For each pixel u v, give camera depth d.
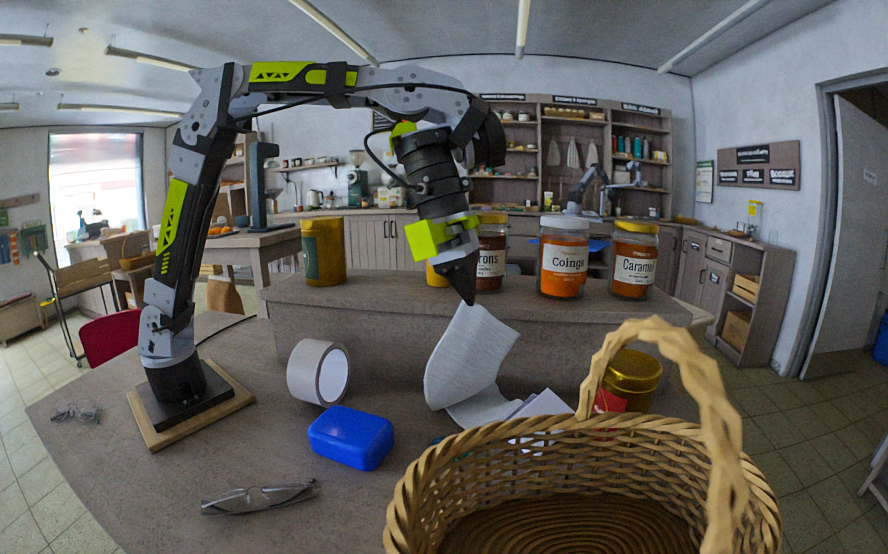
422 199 0.333
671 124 2.382
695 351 0.113
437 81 0.300
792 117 1.100
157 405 0.339
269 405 0.421
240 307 1.701
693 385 0.102
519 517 0.247
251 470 0.296
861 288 0.902
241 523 0.223
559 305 0.422
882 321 0.922
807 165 1.065
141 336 0.331
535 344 0.434
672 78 2.415
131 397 0.360
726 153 1.996
